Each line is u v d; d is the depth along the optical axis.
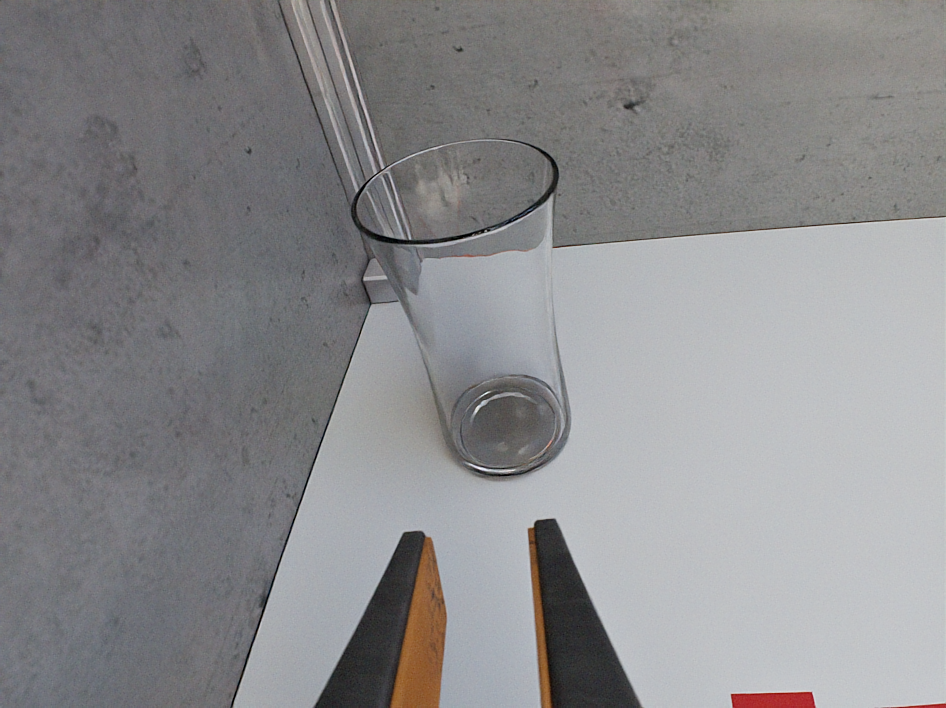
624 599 0.172
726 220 0.298
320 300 0.253
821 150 0.265
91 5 0.131
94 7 0.132
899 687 0.138
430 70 0.260
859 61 0.235
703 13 0.231
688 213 0.297
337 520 0.213
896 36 0.226
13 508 0.107
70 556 0.119
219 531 0.172
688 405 0.222
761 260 0.280
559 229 0.312
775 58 0.240
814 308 0.248
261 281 0.206
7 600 0.103
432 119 0.276
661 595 0.171
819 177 0.275
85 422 0.127
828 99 0.248
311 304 0.244
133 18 0.146
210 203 0.179
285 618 0.187
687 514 0.189
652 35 0.240
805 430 0.204
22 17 0.112
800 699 0.142
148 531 0.143
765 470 0.195
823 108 0.252
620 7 0.233
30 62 0.115
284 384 0.218
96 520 0.127
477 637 0.172
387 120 0.279
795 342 0.236
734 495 0.191
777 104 0.253
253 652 0.179
